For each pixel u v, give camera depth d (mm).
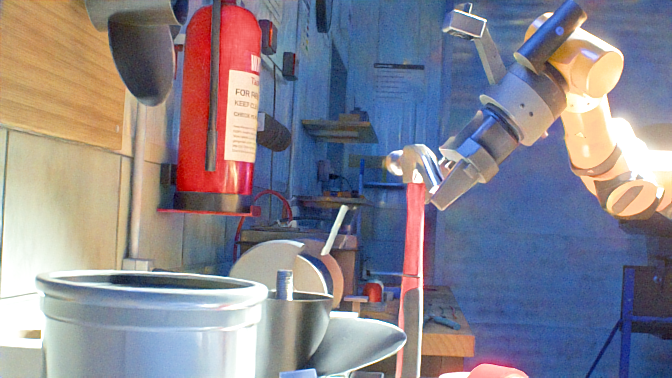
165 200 1650
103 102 1240
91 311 594
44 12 1019
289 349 972
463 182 1028
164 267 1661
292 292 1085
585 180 1250
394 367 1900
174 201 1597
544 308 5315
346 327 1004
